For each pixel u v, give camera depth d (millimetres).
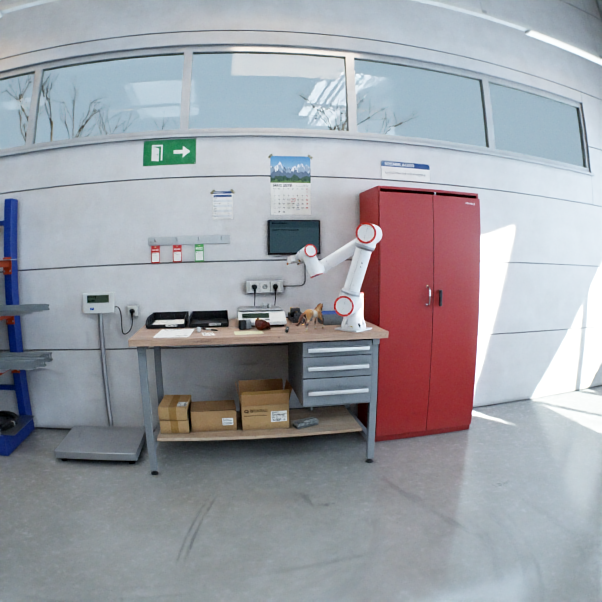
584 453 2579
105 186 3075
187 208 3196
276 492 2461
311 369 2625
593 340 3937
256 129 3226
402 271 3013
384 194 2929
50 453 2764
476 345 3176
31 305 2848
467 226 3050
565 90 3561
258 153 3223
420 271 3034
